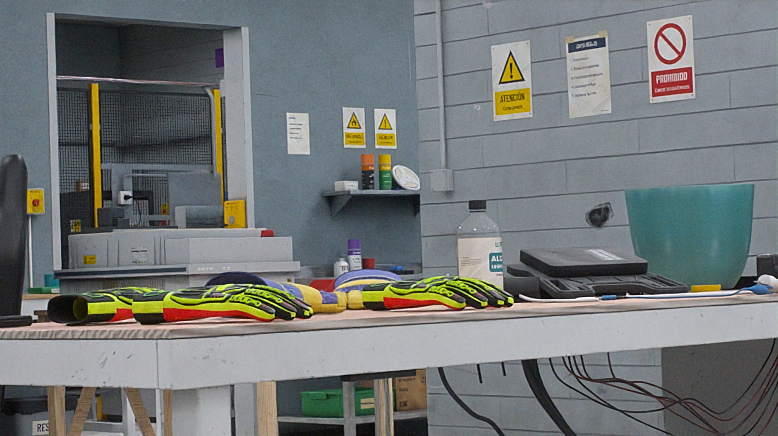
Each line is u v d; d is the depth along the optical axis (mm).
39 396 8550
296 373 2807
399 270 9724
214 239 6435
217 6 9636
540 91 7446
